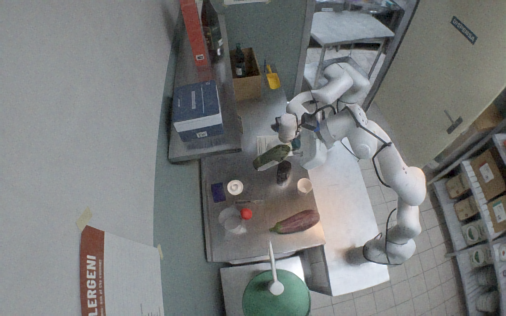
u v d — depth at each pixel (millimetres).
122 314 303
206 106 681
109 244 328
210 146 739
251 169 1299
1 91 140
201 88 720
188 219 882
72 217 255
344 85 916
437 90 1402
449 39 1130
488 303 1134
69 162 266
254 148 1364
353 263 1125
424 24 1312
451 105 1296
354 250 1102
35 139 200
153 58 671
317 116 715
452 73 1207
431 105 1506
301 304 834
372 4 2442
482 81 964
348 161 1436
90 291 246
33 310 139
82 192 288
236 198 1219
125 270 356
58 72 242
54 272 194
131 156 476
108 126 387
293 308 827
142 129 555
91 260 270
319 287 1319
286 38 1572
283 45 1628
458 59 1113
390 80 1961
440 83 1352
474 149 1374
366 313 1597
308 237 1111
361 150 595
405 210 685
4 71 140
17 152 169
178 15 1071
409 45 1563
